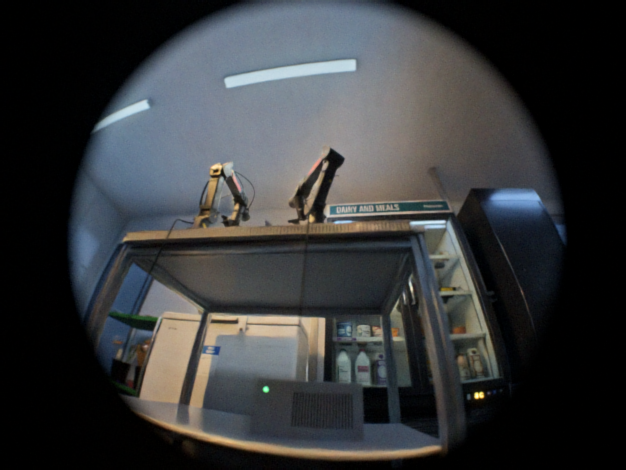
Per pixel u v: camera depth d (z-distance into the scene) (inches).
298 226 30.09
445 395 17.97
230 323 64.59
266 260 36.40
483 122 81.50
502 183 105.45
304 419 25.17
